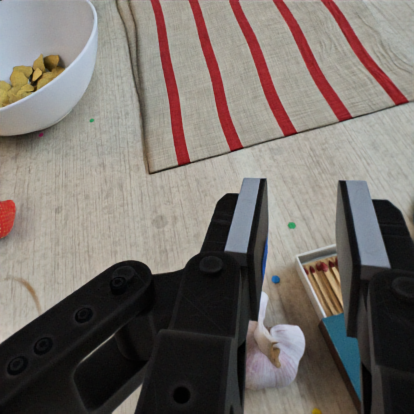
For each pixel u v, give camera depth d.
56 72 0.464
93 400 0.078
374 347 0.058
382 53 0.374
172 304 0.079
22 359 0.067
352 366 0.217
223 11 0.482
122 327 0.080
